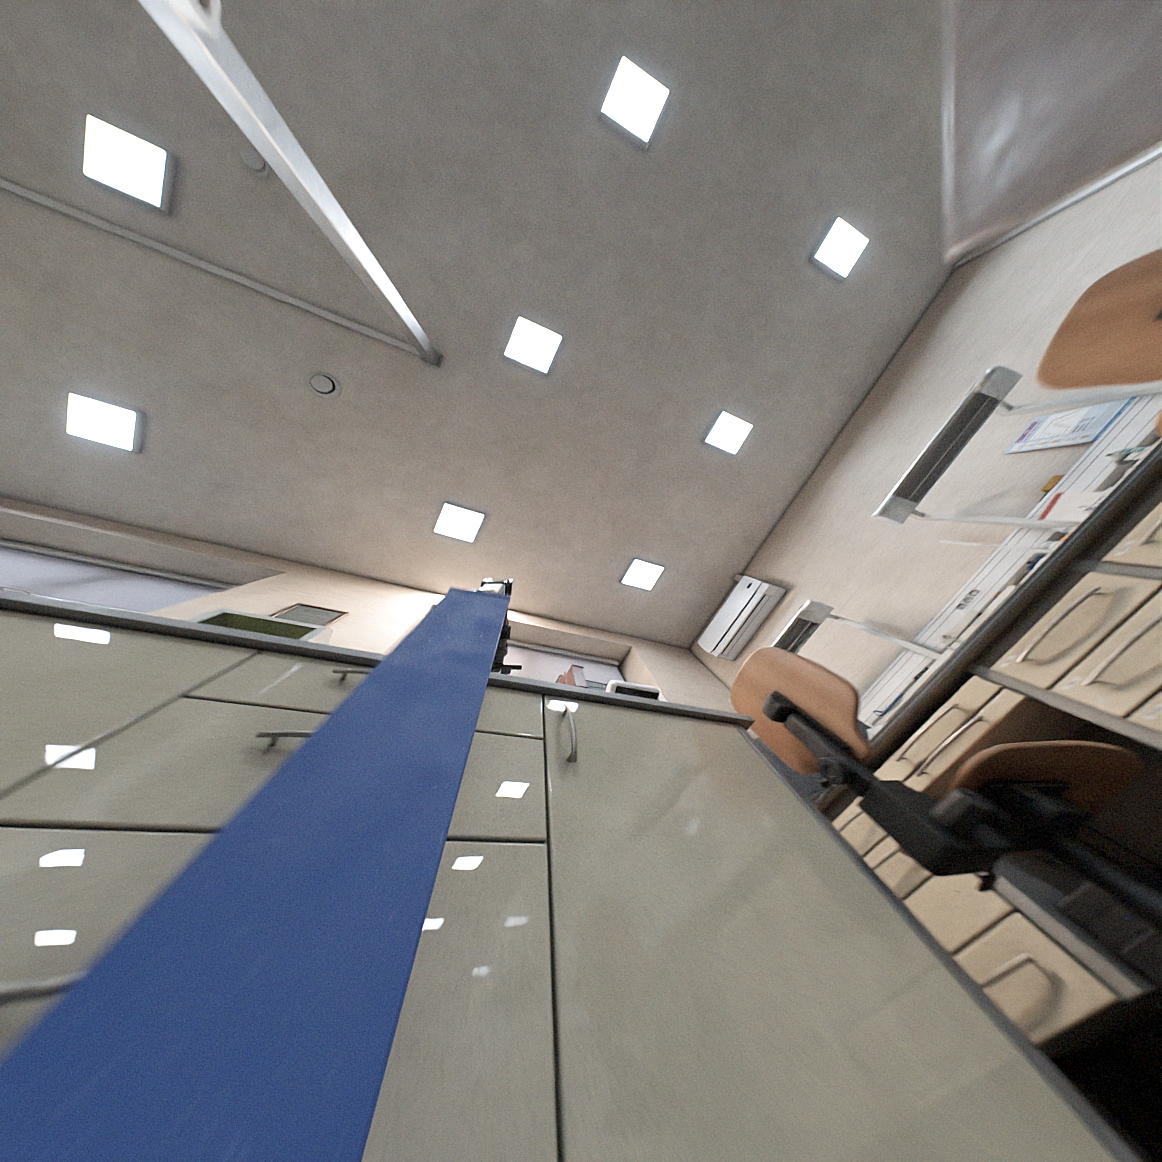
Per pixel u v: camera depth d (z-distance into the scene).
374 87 1.548
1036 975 0.659
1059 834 0.562
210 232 1.634
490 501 2.329
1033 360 1.621
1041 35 0.333
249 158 1.538
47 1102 0.082
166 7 0.546
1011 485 1.491
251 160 1.542
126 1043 0.092
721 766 0.679
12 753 0.334
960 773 0.583
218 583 1.993
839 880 0.496
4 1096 0.081
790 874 0.480
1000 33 0.352
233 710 0.458
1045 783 0.611
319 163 1.608
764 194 1.938
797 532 2.522
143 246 1.615
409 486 2.207
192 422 1.896
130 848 0.294
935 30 1.794
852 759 0.667
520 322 1.946
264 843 0.144
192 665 0.511
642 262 1.963
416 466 2.170
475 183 1.723
